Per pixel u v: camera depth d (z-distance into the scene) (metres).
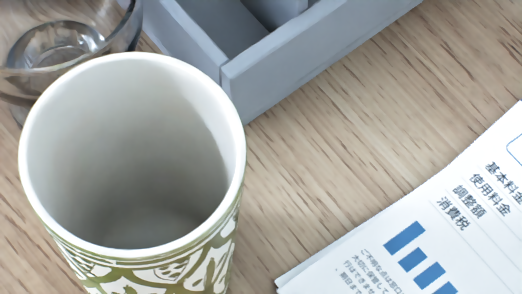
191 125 0.501
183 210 0.561
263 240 0.573
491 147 0.586
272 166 0.589
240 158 0.458
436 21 0.624
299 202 0.581
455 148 0.593
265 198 0.582
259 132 0.597
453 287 0.555
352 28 0.597
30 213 0.580
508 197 0.574
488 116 0.600
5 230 0.576
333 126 0.598
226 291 0.562
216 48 0.560
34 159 0.467
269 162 0.590
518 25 0.623
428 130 0.597
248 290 0.562
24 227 0.577
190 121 0.500
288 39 0.562
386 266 0.560
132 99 0.495
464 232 0.567
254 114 0.596
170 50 0.603
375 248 0.564
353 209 0.579
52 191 0.487
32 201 0.449
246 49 0.609
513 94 0.605
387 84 0.608
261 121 0.600
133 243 0.564
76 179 0.511
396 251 0.563
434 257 0.561
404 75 0.611
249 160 0.591
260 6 0.601
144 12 0.602
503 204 0.573
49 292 0.562
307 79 0.606
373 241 0.565
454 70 0.612
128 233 0.564
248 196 0.583
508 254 0.562
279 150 0.593
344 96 0.606
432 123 0.599
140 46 0.619
